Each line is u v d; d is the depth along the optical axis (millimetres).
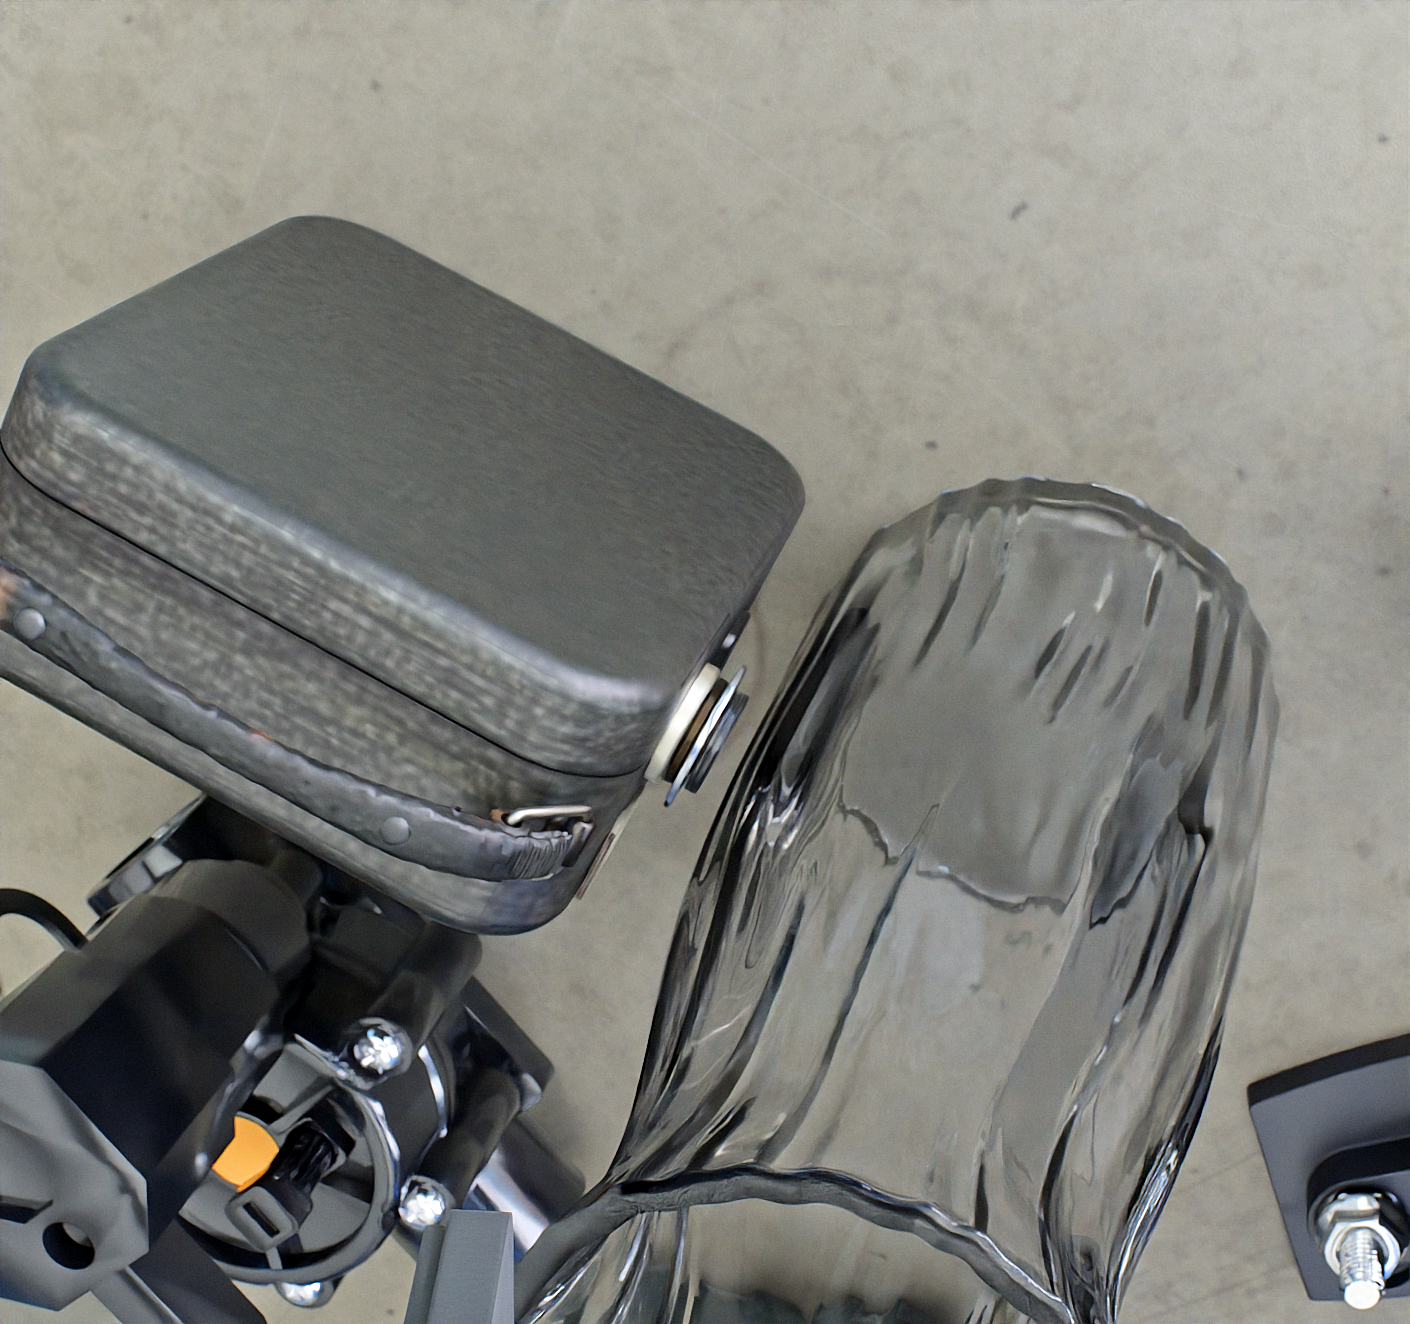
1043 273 395
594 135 405
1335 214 381
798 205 401
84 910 486
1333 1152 429
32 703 472
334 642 317
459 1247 197
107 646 306
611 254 412
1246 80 377
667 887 452
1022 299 398
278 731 324
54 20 421
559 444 372
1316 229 382
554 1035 470
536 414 378
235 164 422
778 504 390
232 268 374
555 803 321
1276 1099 429
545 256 415
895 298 403
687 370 416
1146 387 398
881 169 396
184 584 320
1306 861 420
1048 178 390
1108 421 401
